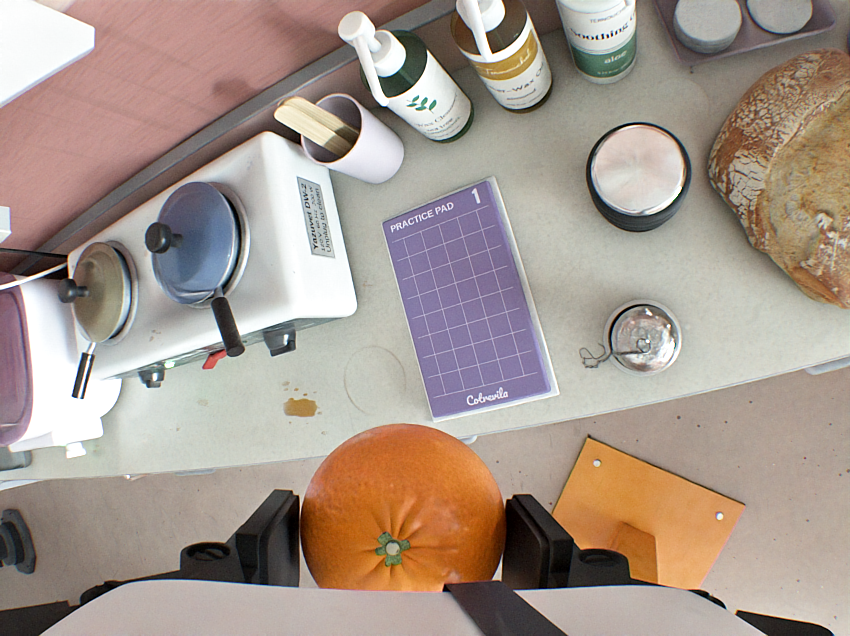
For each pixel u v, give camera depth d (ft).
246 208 1.426
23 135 1.298
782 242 0.969
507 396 1.404
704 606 0.191
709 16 1.101
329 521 0.378
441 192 1.547
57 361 1.900
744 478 3.385
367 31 0.998
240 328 1.444
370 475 0.387
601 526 3.848
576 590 0.223
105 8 0.952
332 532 0.372
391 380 1.621
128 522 6.786
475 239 1.450
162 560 6.431
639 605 0.197
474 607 0.196
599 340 1.334
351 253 1.692
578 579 0.278
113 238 1.741
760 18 1.080
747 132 0.979
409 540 0.358
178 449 2.096
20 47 0.802
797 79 0.891
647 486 3.695
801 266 0.937
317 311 1.427
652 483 3.678
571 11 0.991
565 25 1.095
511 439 4.254
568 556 0.328
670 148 1.013
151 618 0.175
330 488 0.396
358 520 0.368
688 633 0.165
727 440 3.460
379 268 1.643
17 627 0.209
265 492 5.499
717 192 1.190
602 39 1.070
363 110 1.354
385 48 1.086
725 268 1.184
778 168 0.921
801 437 3.195
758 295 1.145
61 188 1.694
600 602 0.205
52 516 8.005
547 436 4.114
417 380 1.580
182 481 6.160
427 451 0.407
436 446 0.417
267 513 0.375
